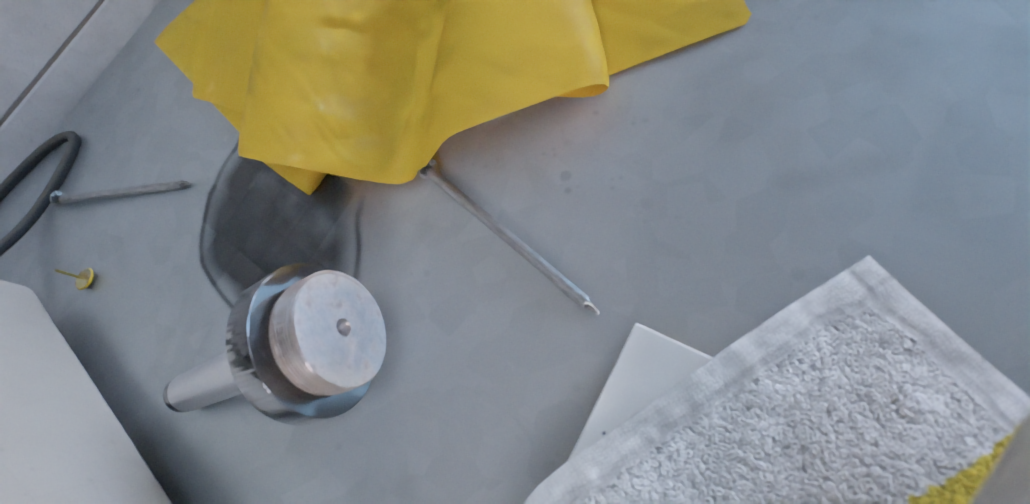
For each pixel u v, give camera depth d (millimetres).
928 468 130
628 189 194
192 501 207
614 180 197
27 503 156
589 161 203
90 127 319
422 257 212
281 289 176
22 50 307
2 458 164
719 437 147
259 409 166
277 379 164
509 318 192
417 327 202
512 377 184
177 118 295
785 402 144
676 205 186
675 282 177
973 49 173
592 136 207
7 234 286
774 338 152
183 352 235
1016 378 141
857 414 139
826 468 136
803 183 175
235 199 257
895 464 132
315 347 164
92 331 258
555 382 179
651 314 176
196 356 232
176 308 245
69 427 194
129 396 236
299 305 165
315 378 163
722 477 143
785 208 174
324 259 227
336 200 237
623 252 187
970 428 132
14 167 327
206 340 233
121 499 180
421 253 213
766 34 198
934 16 180
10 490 156
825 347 148
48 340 233
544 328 186
